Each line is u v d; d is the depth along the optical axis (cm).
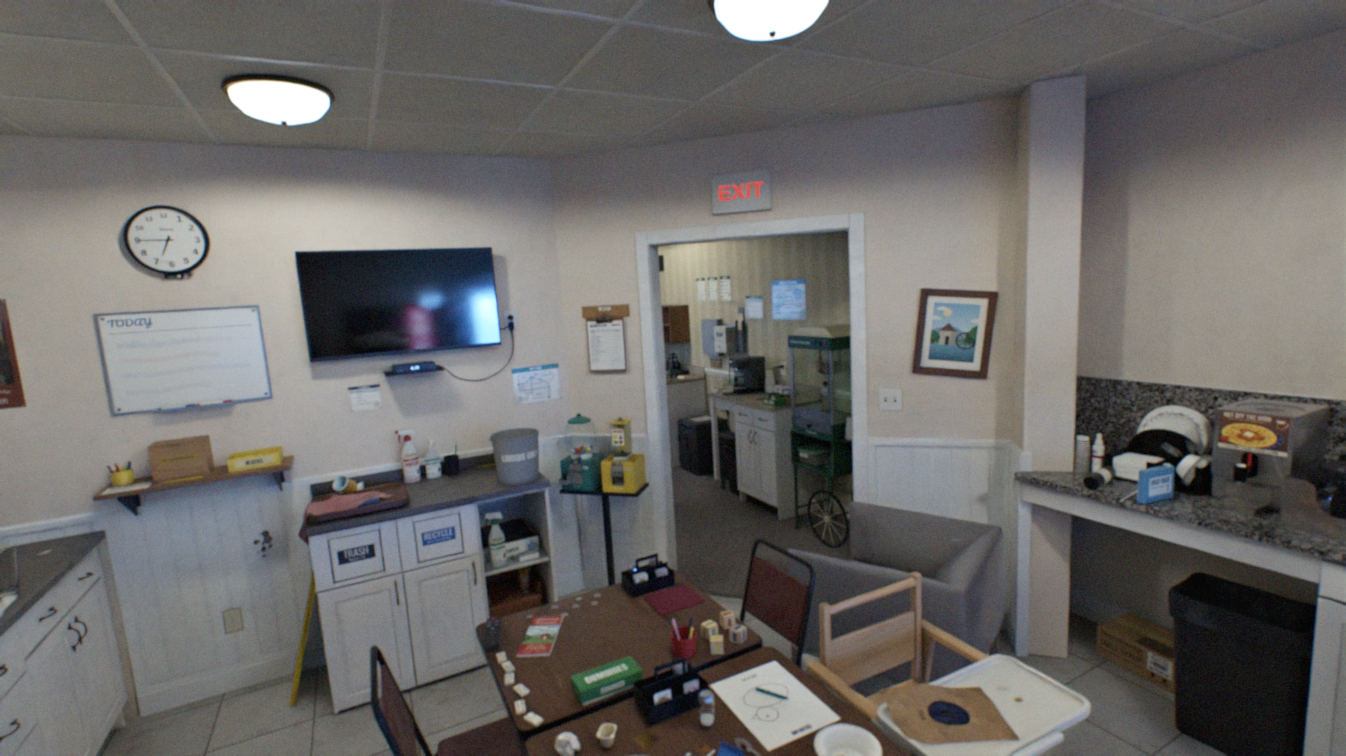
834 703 158.8
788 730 150.1
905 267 304.7
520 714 161.7
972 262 295.5
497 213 341.1
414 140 294.4
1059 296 267.9
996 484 306.7
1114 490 250.6
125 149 266.5
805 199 313.8
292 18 164.7
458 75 213.3
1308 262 233.5
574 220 352.7
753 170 315.1
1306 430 219.7
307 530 264.2
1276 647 209.0
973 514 312.1
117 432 274.4
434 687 296.5
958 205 293.7
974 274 296.1
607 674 169.6
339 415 314.5
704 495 546.8
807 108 279.7
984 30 201.1
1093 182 295.8
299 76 205.7
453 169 328.4
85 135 256.2
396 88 222.4
